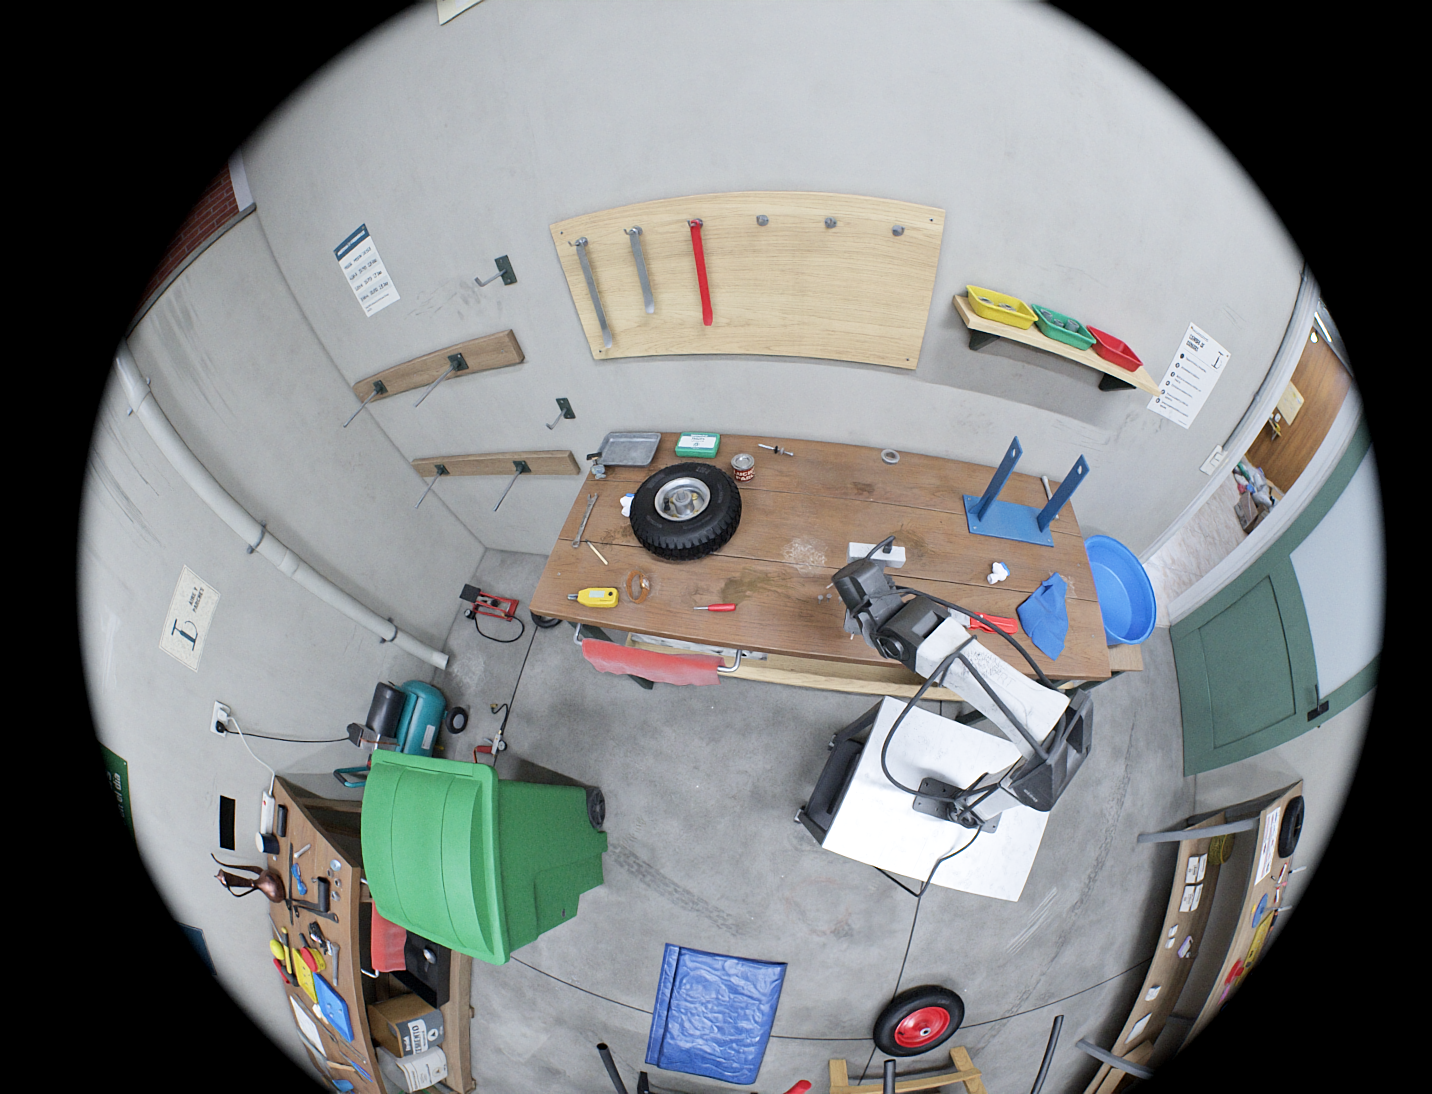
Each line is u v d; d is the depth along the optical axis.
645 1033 0.853
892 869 0.583
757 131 0.399
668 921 1.142
